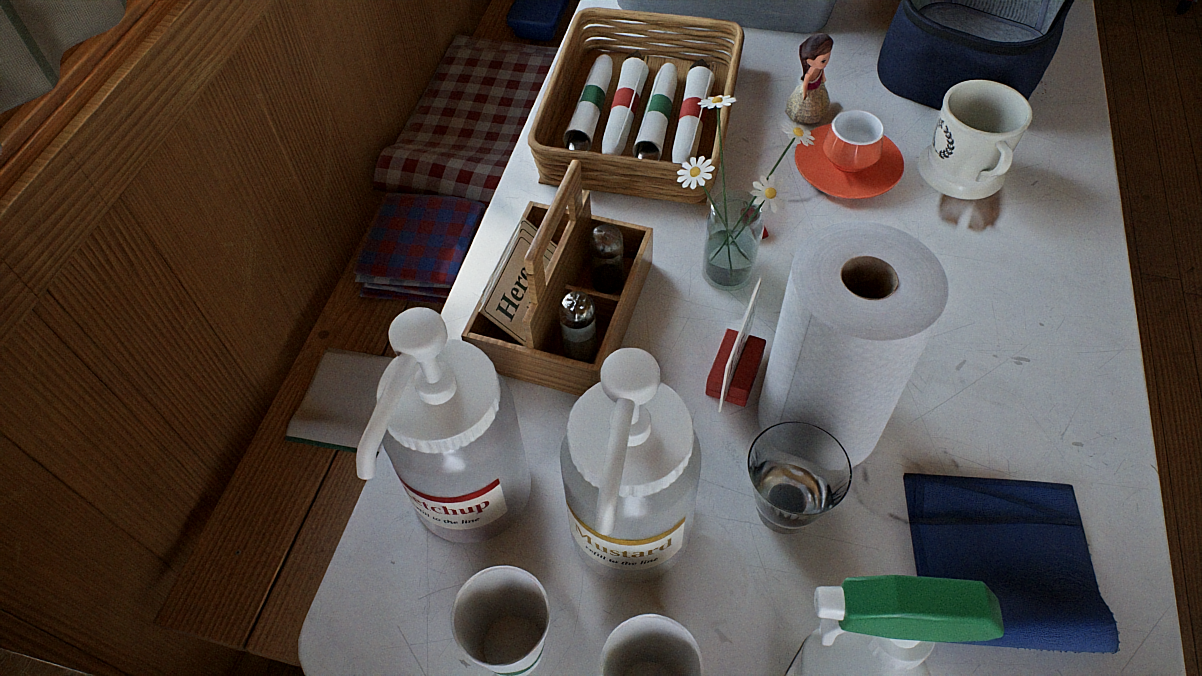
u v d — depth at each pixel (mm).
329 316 1349
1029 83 1069
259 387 1295
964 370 900
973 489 813
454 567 794
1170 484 1600
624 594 774
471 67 1678
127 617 1091
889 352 665
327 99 1334
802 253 703
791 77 1189
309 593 1089
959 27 1201
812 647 596
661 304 965
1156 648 731
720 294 970
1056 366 899
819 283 685
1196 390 1715
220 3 1026
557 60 1119
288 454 1207
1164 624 742
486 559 798
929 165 1061
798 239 1015
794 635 748
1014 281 967
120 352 991
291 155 1264
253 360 1266
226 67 1082
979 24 1204
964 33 1031
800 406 763
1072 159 1077
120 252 962
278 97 1205
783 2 1198
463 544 807
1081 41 1213
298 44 1229
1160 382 1729
